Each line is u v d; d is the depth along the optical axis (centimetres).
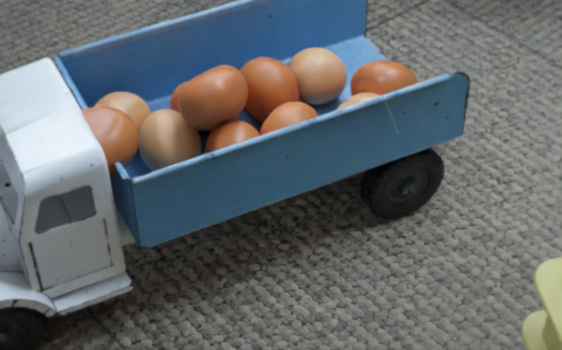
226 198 74.6
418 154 82.2
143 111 79.5
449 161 91.4
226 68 75.1
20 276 73.6
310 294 80.9
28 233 69.8
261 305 80.2
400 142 79.4
